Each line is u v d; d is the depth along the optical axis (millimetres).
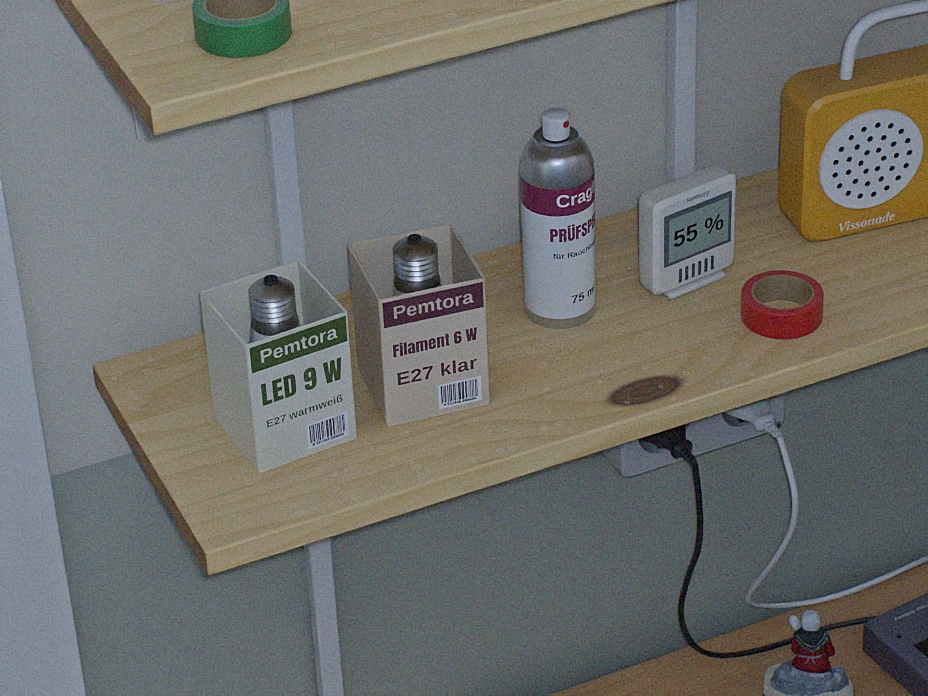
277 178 1578
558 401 1527
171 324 1617
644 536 1889
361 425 1518
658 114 1694
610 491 1851
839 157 1616
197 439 1515
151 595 1723
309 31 1324
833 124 1606
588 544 1869
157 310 1608
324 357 1464
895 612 1913
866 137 1615
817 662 1868
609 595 1905
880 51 1745
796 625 1868
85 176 1537
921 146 1632
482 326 1495
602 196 1709
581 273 1571
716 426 1796
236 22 1297
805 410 1892
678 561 1917
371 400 1538
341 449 1499
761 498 1920
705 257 1611
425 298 1472
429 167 1638
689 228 1588
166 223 1577
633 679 1913
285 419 1473
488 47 1333
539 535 1844
